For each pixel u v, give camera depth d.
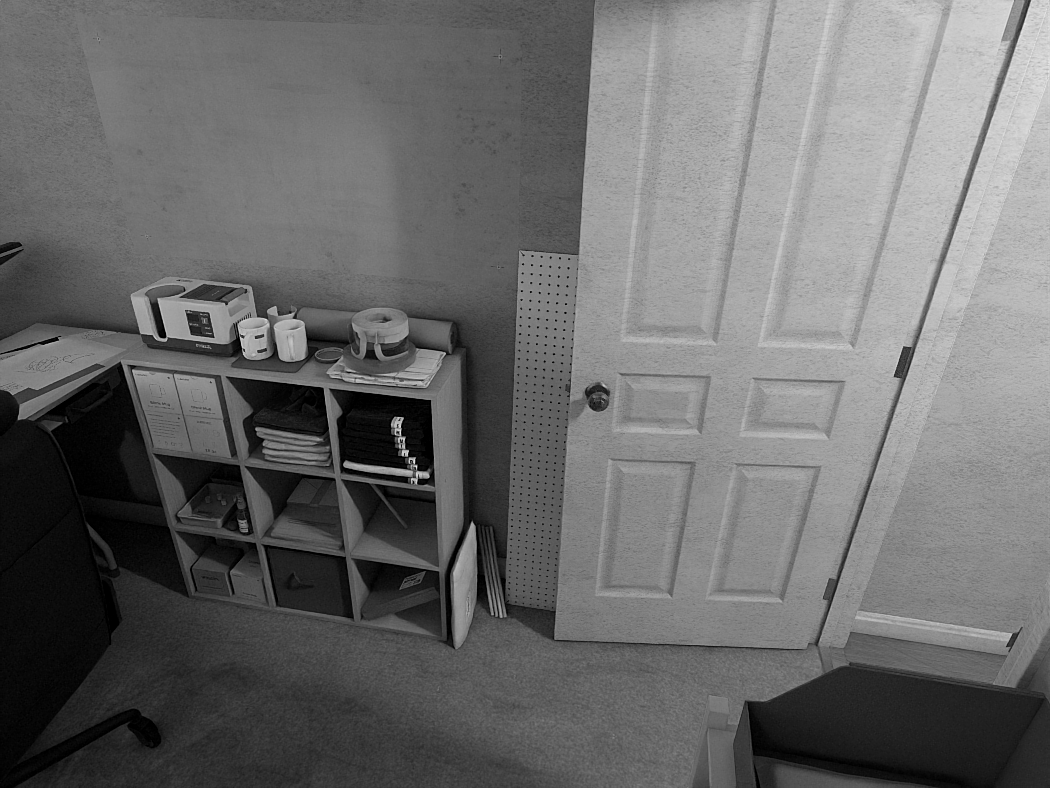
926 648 2.265
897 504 2.074
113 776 1.818
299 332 1.887
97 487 2.662
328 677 2.102
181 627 2.252
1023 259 1.690
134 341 2.137
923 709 1.011
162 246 2.105
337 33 1.726
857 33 1.384
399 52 1.721
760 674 2.157
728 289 1.648
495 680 2.110
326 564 2.183
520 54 1.674
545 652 2.207
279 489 2.255
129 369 1.939
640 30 1.388
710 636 2.214
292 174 1.922
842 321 1.684
